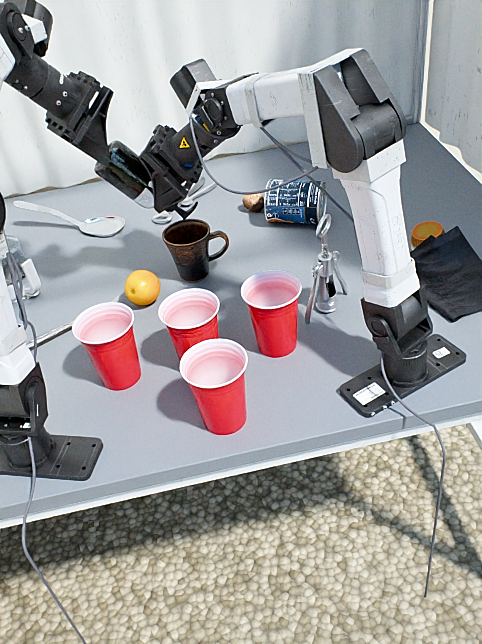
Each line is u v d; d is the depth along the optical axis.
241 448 0.906
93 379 1.049
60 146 1.522
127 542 1.715
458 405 0.921
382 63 1.544
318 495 1.756
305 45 1.482
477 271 1.121
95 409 0.997
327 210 1.361
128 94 1.488
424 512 1.680
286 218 1.303
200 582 1.606
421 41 1.499
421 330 0.933
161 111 1.514
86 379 1.051
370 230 0.828
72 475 0.892
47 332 1.157
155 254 1.310
